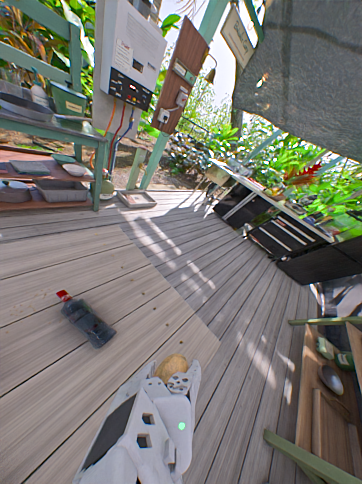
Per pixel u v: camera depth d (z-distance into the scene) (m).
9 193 0.977
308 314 1.716
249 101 2.294
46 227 1.136
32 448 0.177
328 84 1.296
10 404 0.191
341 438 0.787
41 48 2.142
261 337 1.229
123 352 0.274
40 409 0.198
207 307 1.220
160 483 0.073
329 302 2.000
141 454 0.076
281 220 1.986
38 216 1.175
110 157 1.460
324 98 1.423
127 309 0.329
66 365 0.234
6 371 0.208
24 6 0.620
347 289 2.050
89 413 0.211
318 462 0.617
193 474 0.615
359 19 0.856
